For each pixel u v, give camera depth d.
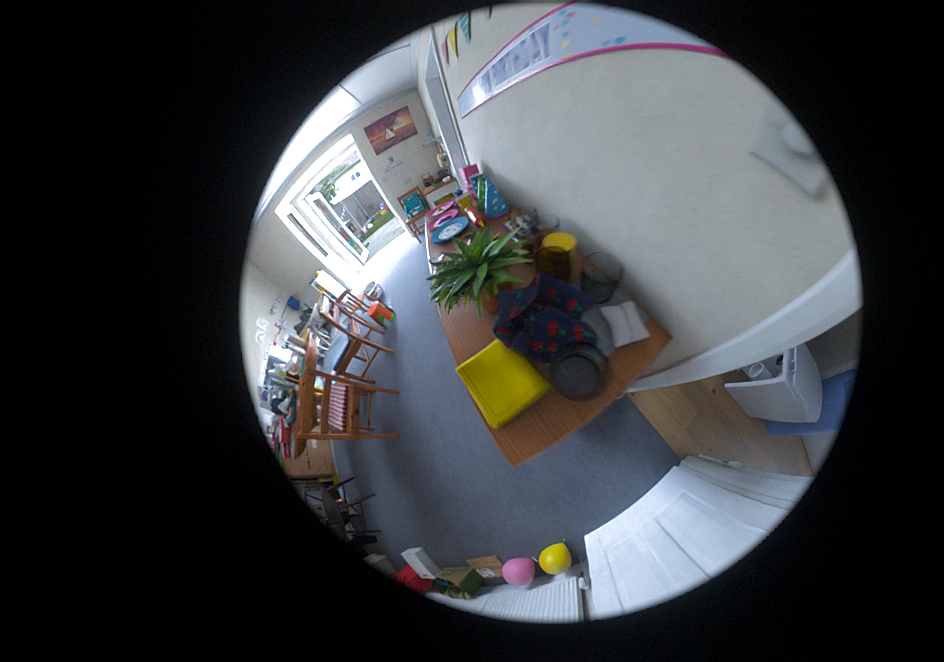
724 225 0.129
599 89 0.112
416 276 1.717
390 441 0.774
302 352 0.379
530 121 0.255
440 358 1.168
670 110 0.082
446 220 0.651
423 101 0.715
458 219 0.598
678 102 0.066
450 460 0.767
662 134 0.116
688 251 0.202
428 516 0.472
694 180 0.129
